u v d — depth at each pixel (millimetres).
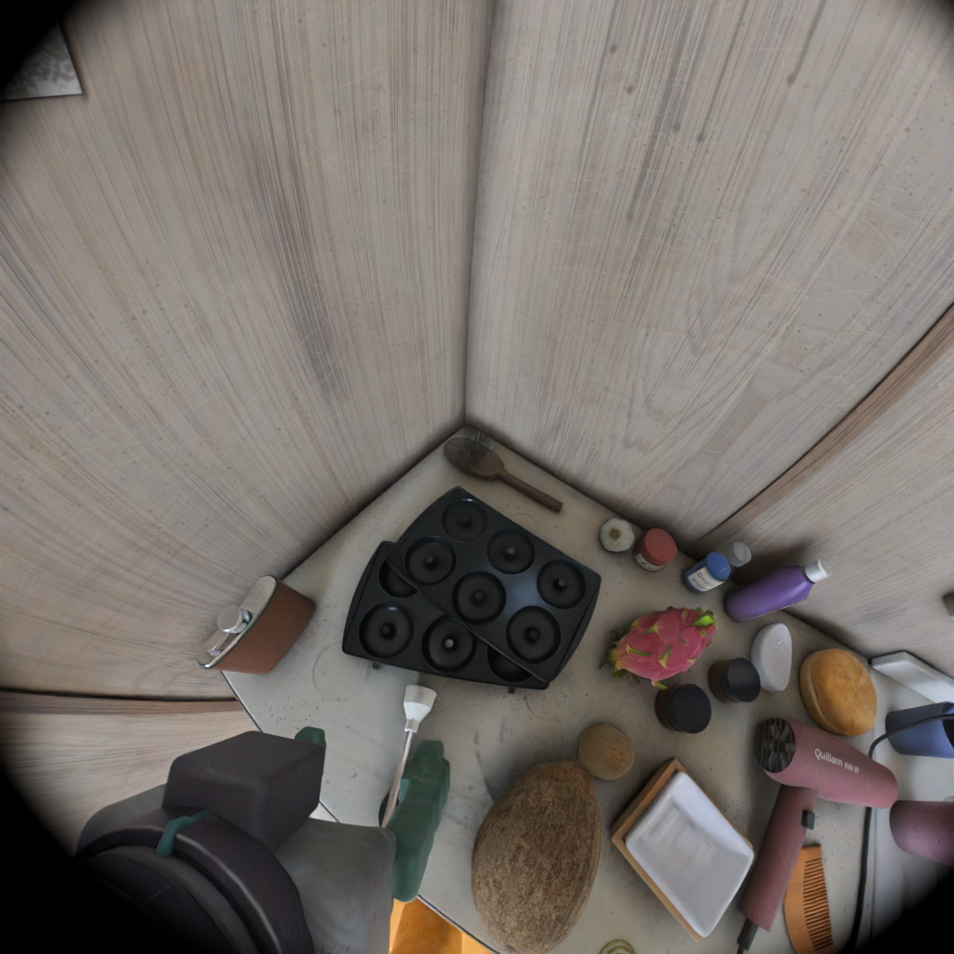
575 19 155
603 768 213
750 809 196
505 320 378
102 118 64
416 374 376
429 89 184
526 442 493
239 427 206
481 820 189
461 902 140
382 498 416
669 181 201
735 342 243
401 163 208
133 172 86
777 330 216
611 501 458
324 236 193
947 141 89
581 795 172
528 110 218
